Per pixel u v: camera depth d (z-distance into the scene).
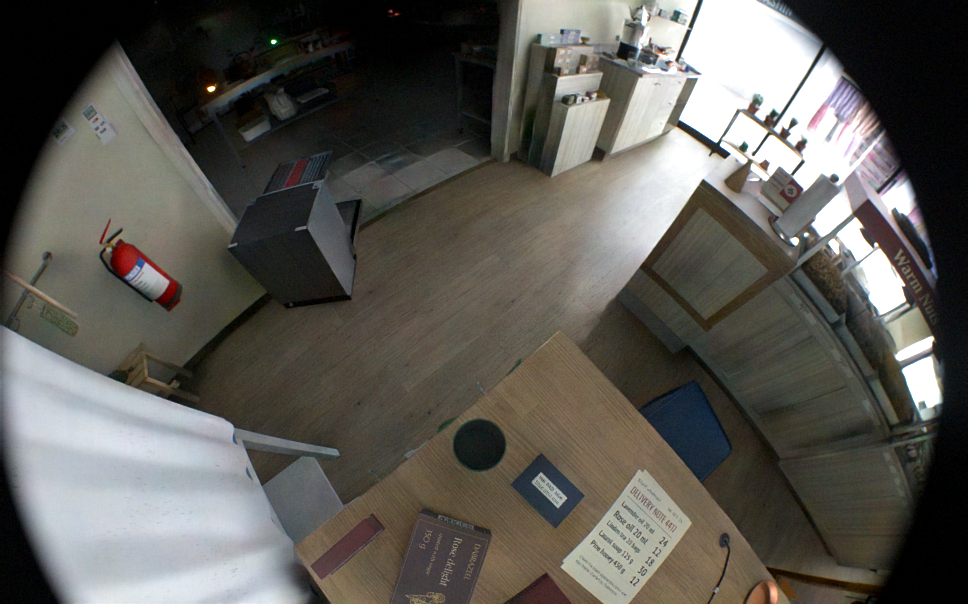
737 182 0.759
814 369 0.790
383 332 1.551
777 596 0.289
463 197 1.959
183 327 1.260
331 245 1.313
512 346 1.518
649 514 0.400
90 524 0.146
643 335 1.544
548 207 1.926
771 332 0.928
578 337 1.537
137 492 0.239
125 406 0.302
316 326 1.570
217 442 0.494
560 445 0.451
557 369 0.499
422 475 0.435
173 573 0.214
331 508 1.012
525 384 0.490
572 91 1.539
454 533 0.368
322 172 1.255
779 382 0.991
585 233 1.834
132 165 0.570
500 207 1.917
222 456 0.487
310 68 3.347
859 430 0.635
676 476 0.423
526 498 0.409
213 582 0.270
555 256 1.748
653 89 1.610
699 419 1.043
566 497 0.407
